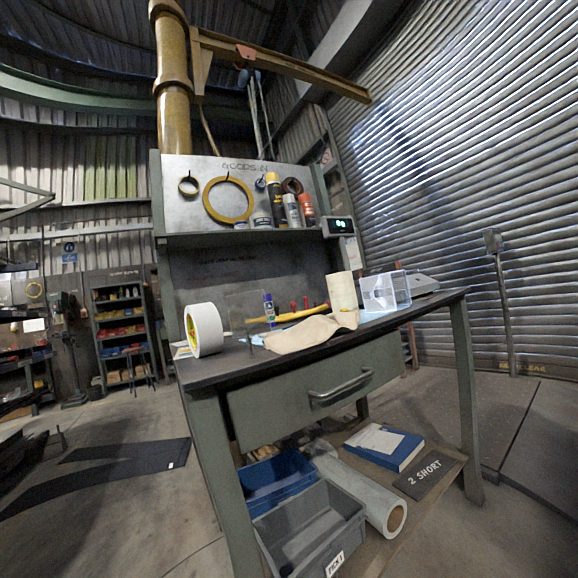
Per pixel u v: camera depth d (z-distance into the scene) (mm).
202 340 439
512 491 727
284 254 1207
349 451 973
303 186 1334
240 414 356
